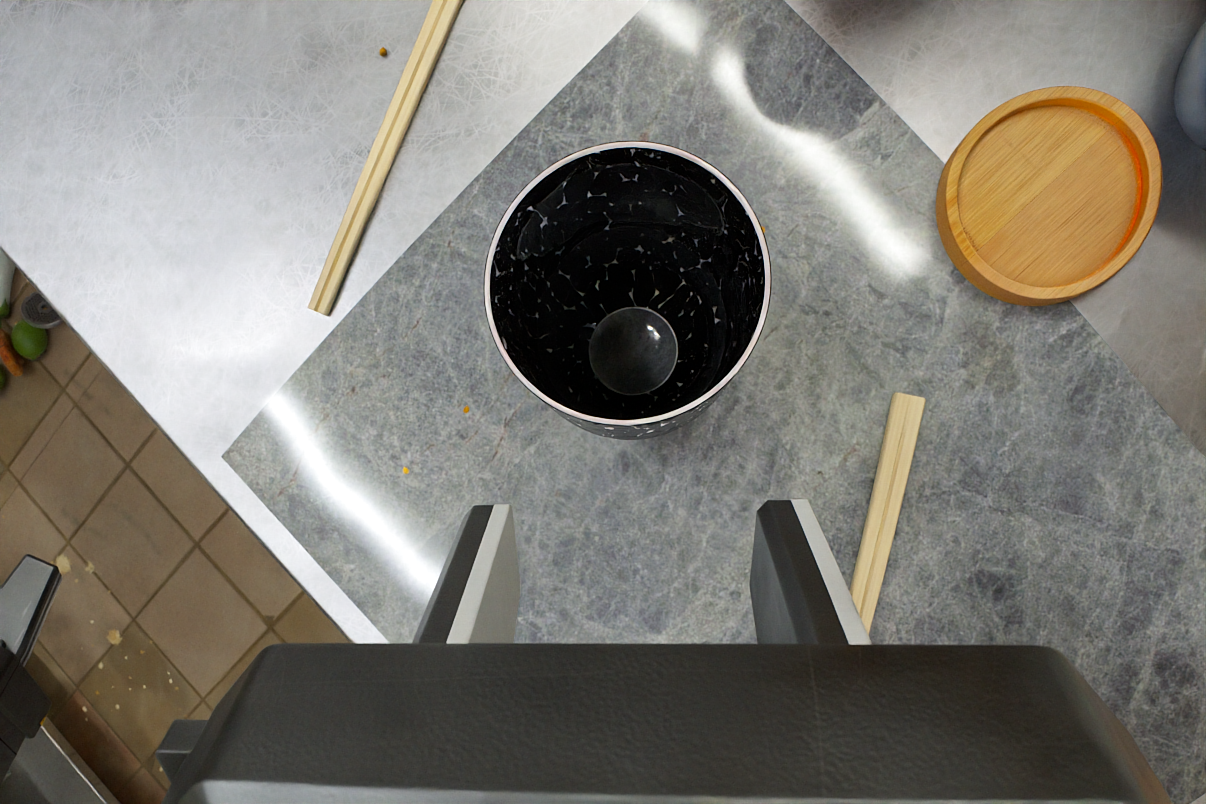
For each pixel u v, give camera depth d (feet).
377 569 1.071
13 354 4.403
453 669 0.293
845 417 0.914
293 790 0.259
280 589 4.518
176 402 1.094
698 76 0.874
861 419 0.910
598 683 0.278
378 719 0.278
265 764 0.268
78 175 1.063
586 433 0.982
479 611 0.391
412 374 1.013
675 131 0.892
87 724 4.976
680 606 0.997
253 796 0.262
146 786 4.962
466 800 0.248
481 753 0.260
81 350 4.521
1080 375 0.847
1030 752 0.230
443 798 0.250
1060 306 0.838
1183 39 0.771
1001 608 0.913
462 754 0.261
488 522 0.470
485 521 0.472
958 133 0.831
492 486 1.019
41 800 4.523
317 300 1.011
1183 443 0.835
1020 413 0.869
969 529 0.905
